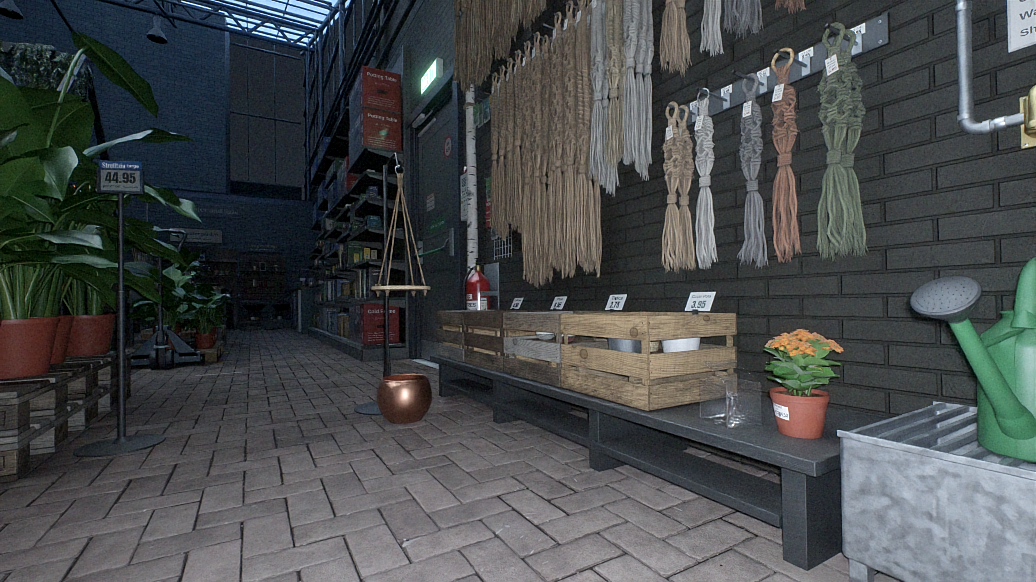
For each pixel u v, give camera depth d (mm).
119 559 1003
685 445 1683
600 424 1481
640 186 1934
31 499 1326
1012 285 991
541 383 1752
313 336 7806
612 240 2086
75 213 2081
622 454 1367
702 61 1665
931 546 753
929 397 1113
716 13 1513
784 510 961
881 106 1194
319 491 1355
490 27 2812
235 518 1189
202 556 1010
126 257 10104
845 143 1204
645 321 1282
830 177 1159
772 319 1447
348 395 2783
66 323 2223
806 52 1341
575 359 1565
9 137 1617
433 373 3619
